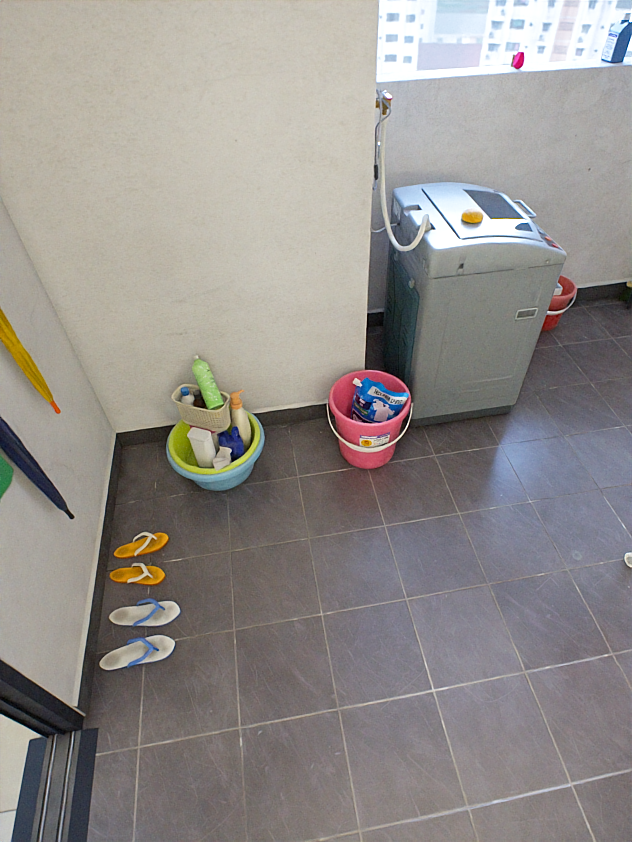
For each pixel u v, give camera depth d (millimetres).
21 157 1403
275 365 2102
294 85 1390
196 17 1247
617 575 1783
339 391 2085
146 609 1743
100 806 1372
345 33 1322
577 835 1294
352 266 1828
